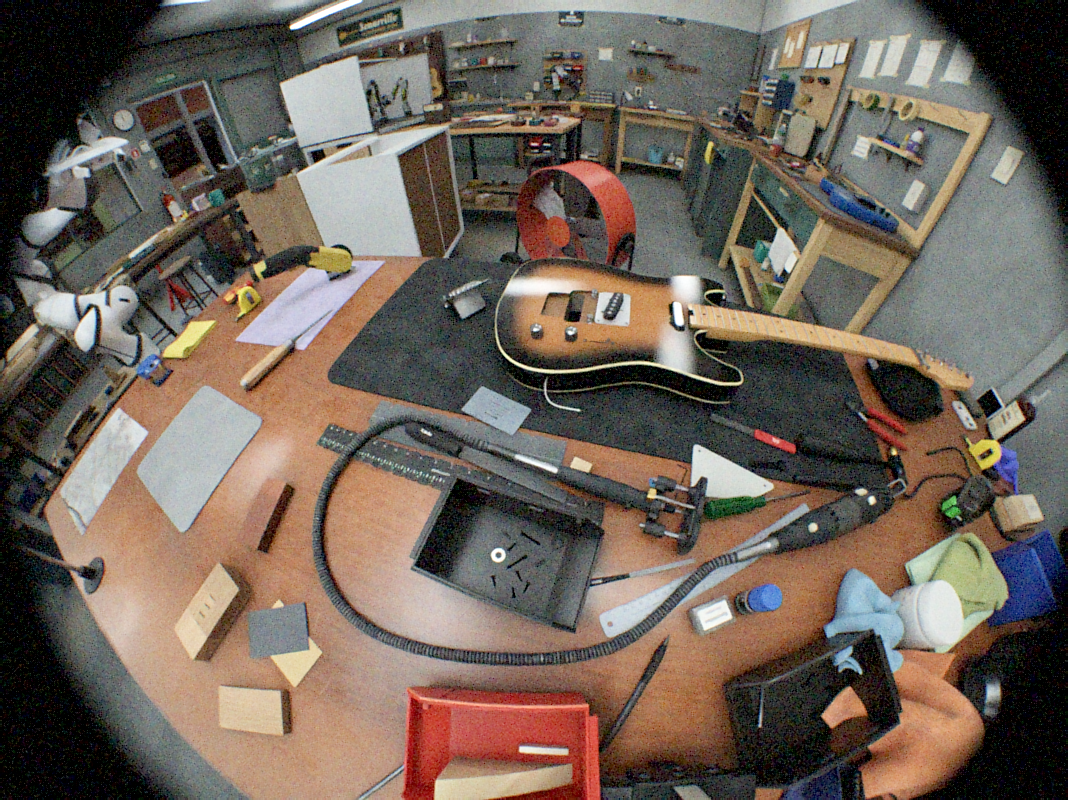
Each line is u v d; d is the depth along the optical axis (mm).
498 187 2739
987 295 511
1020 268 387
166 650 231
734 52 2319
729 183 1823
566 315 560
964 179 522
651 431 452
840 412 468
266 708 215
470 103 3177
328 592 307
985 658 178
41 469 1045
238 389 511
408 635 297
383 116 2430
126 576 275
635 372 465
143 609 254
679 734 232
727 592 320
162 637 240
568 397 489
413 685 265
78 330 419
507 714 247
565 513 312
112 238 1776
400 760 215
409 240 1480
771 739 209
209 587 277
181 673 220
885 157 891
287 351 556
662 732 235
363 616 305
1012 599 189
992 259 477
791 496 381
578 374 454
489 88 3327
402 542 361
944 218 643
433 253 1764
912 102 619
